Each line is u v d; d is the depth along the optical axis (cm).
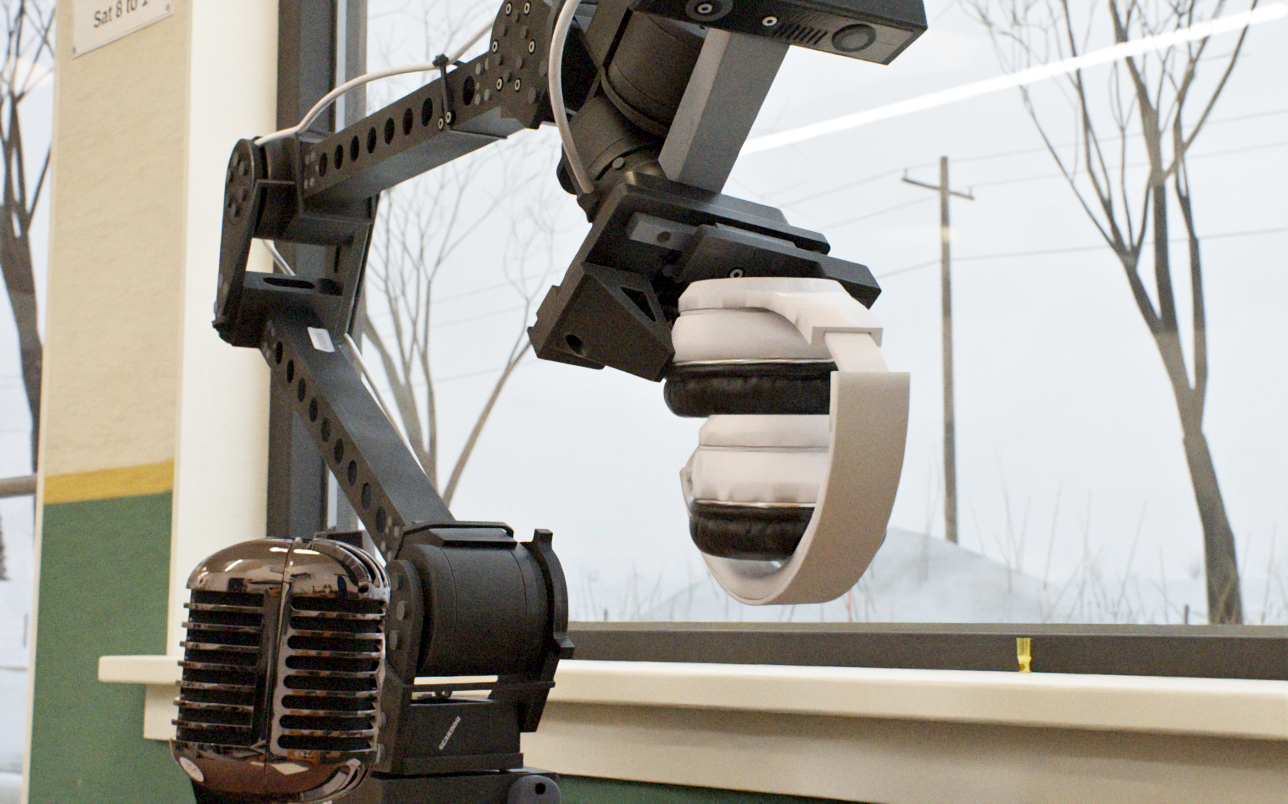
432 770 90.9
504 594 90.9
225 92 167.9
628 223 71.5
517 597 91.2
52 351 180.6
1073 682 90.9
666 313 73.9
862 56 73.5
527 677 94.0
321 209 115.4
